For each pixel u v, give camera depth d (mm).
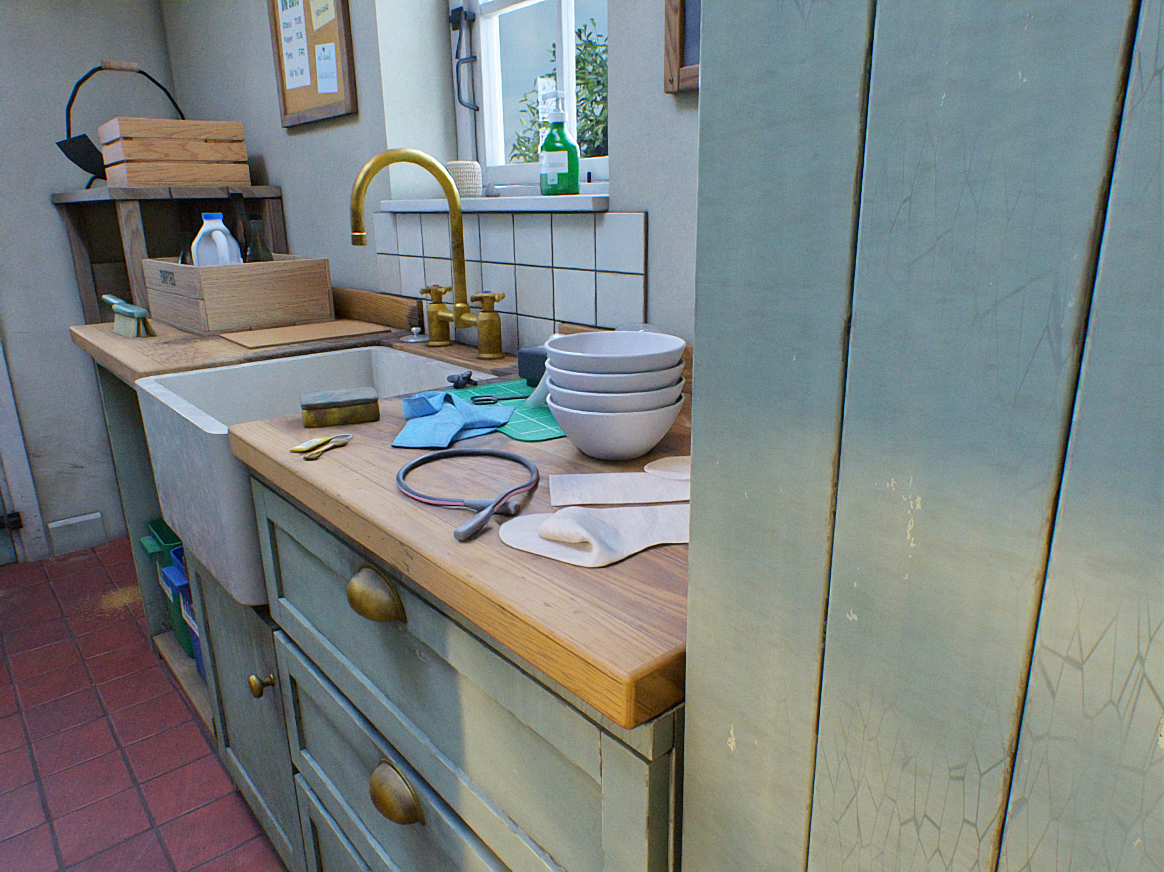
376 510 723
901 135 316
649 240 1152
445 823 769
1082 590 298
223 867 1468
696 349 423
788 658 416
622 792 524
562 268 1309
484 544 646
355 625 874
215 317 1710
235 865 1472
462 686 697
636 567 601
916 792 372
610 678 475
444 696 731
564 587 572
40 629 2314
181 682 1954
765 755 444
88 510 2855
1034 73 276
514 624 550
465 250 1517
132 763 1748
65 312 2684
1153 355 266
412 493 746
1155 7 247
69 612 2410
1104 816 308
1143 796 296
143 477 2069
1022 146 284
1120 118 262
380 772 847
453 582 609
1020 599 316
